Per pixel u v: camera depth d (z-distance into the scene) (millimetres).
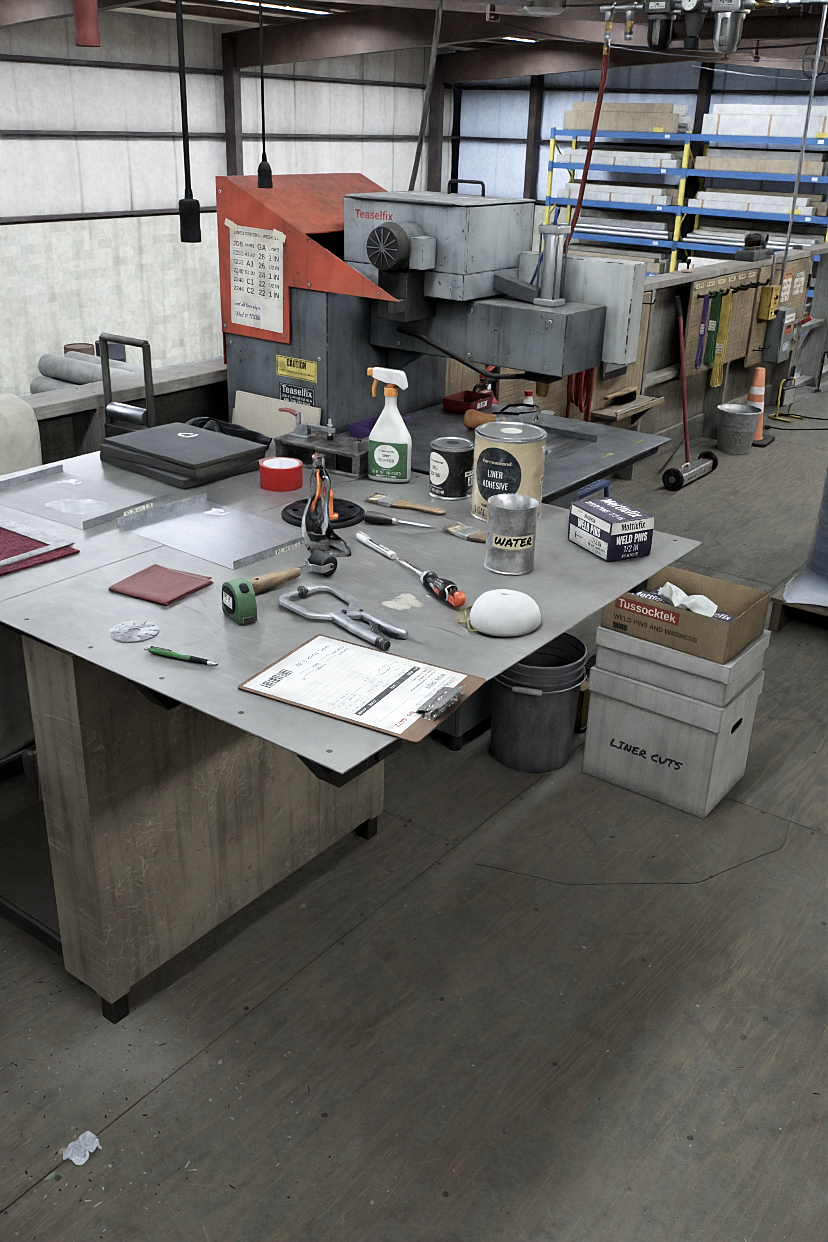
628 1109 2239
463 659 1824
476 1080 2296
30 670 2119
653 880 2922
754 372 6922
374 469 2693
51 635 1862
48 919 2480
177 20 2653
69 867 2275
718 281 6381
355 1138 2157
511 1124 2197
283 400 3318
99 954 2316
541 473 2430
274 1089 2259
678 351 6539
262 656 1813
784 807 3255
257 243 3183
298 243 3094
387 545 2301
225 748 2433
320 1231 1975
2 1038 2362
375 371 2610
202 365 3548
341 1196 2040
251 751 2509
